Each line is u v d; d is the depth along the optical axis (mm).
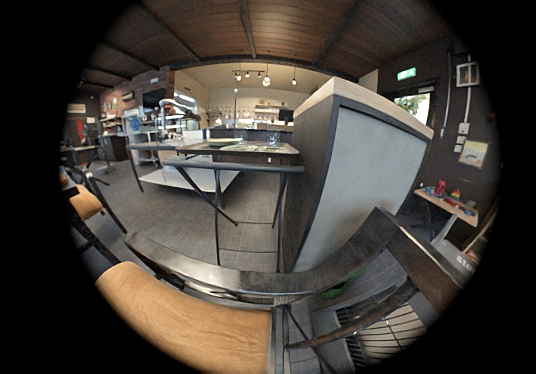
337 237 336
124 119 1524
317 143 239
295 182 435
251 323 104
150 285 95
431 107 701
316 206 246
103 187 595
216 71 2124
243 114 3723
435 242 68
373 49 967
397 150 235
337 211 280
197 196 1119
